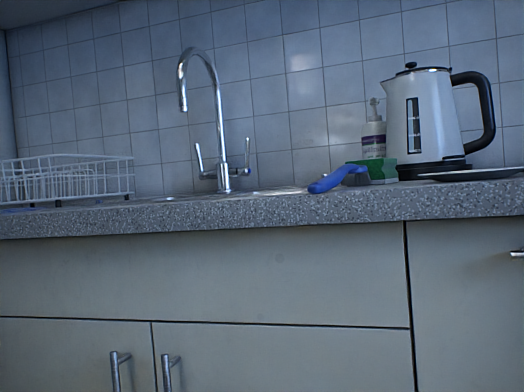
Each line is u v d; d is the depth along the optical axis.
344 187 0.815
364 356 0.642
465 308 0.594
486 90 0.929
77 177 1.392
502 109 1.075
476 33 1.084
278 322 0.682
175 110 1.367
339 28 1.191
